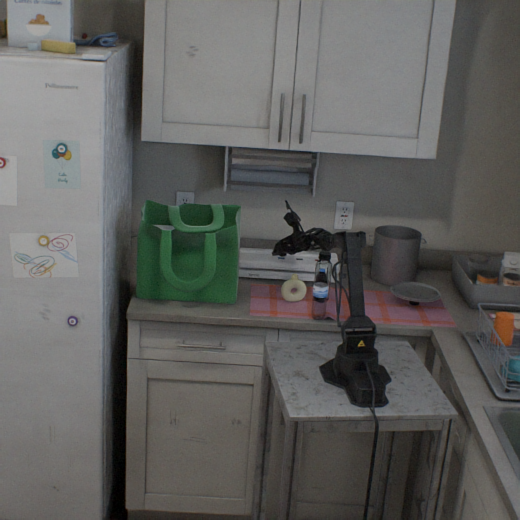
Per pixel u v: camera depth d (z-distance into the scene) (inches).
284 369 103.54
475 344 111.97
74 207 106.23
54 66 100.47
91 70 100.62
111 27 126.80
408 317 119.21
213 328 117.21
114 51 110.34
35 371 113.84
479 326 117.82
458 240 137.67
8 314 111.10
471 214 136.21
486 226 136.86
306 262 129.57
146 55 115.44
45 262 108.65
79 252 108.20
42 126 102.86
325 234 111.76
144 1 125.53
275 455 123.87
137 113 131.09
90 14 126.17
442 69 115.87
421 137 119.01
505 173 133.95
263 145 119.51
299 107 117.71
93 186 105.33
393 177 134.26
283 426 122.25
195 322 115.63
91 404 115.44
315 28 114.16
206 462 124.68
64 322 111.43
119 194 120.13
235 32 114.69
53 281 109.53
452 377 103.52
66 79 100.97
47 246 107.93
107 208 110.07
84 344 112.47
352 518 127.50
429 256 137.98
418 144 119.34
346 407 95.68
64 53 105.47
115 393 128.57
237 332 117.39
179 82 116.95
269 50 115.46
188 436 123.24
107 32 114.88
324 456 124.26
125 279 132.40
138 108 130.83
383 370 104.10
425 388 101.09
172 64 116.14
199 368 119.24
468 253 137.78
